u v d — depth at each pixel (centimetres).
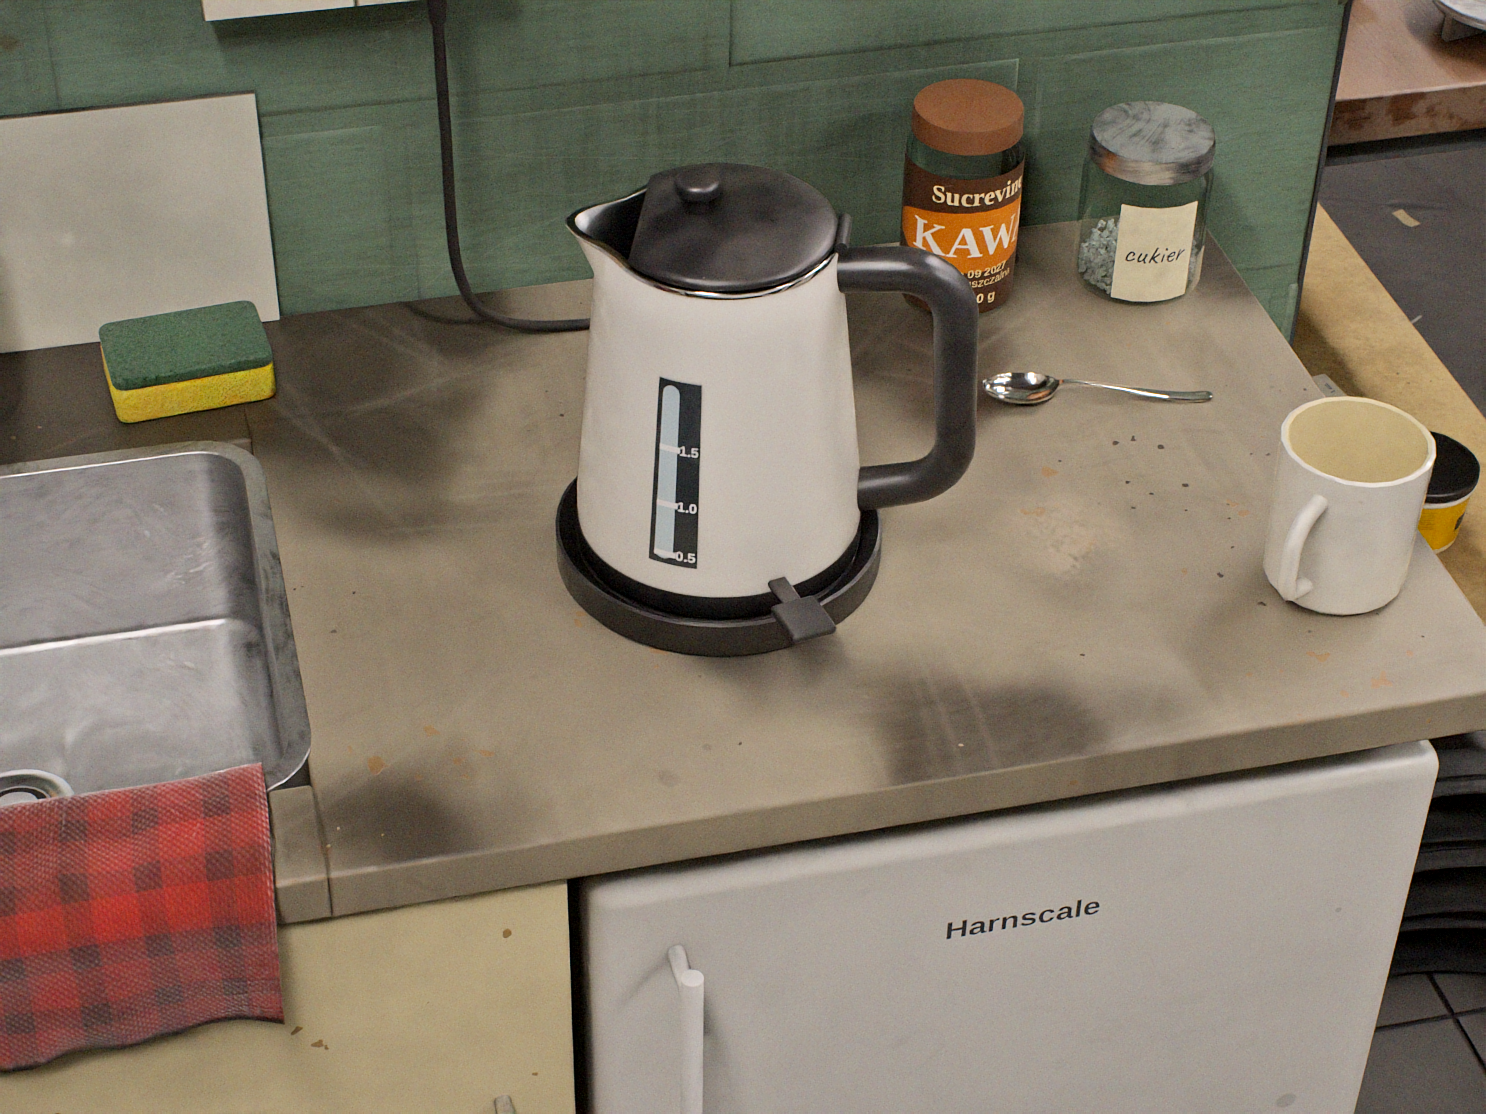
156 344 161.6
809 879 143.1
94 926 129.2
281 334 168.2
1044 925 149.9
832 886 143.9
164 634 165.6
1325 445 149.7
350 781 137.4
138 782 155.6
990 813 145.4
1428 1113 233.9
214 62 158.6
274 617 146.9
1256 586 150.4
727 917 143.4
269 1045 140.1
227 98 159.0
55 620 163.7
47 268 163.3
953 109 163.8
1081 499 156.3
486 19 161.0
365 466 157.8
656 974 144.9
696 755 139.2
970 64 171.0
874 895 145.1
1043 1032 155.8
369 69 161.2
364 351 166.9
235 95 159.1
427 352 166.9
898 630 147.1
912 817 139.5
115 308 166.1
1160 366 166.7
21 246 161.9
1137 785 142.0
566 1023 144.5
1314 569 146.3
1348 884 154.0
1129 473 158.3
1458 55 202.0
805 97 169.6
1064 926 150.4
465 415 161.9
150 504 160.0
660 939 143.3
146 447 158.7
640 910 141.5
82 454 158.4
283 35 158.5
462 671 144.0
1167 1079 161.4
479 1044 143.9
